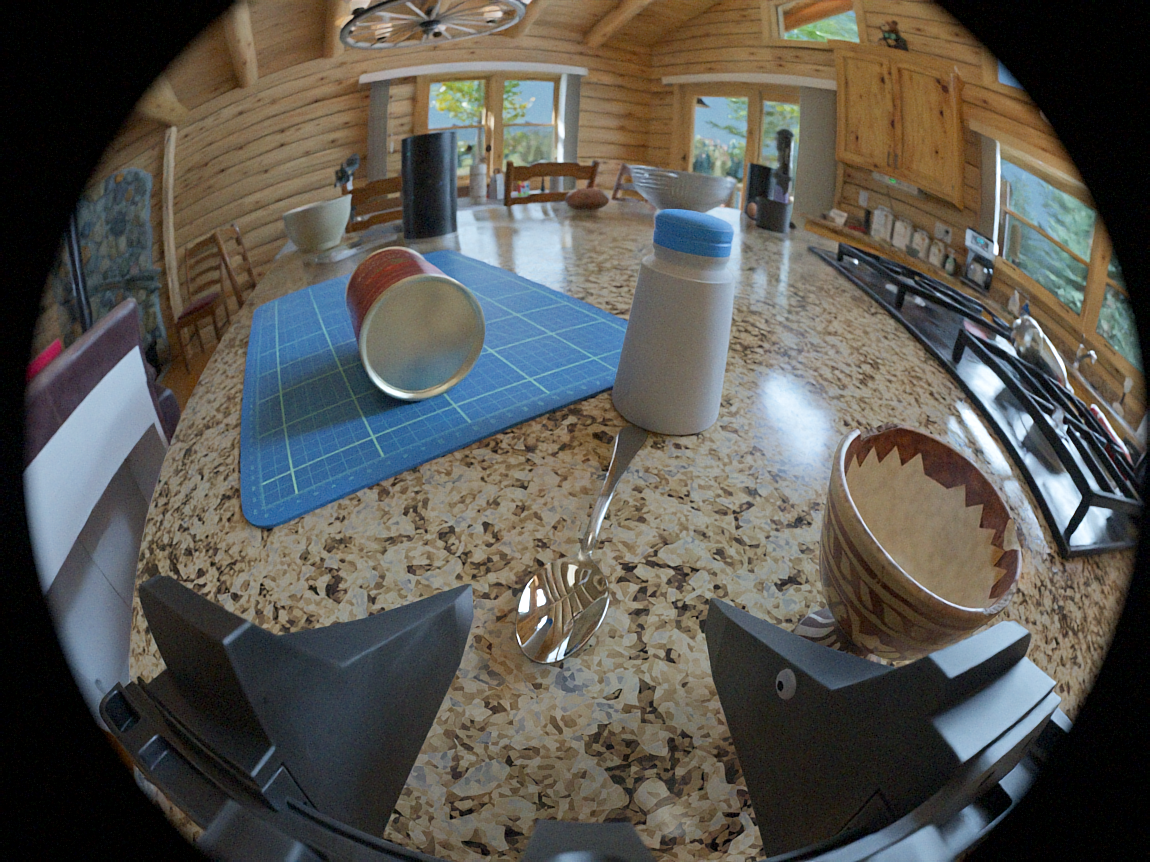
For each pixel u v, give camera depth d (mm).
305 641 55
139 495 749
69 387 421
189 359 2508
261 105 1719
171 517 150
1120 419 535
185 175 1603
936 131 1180
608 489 179
